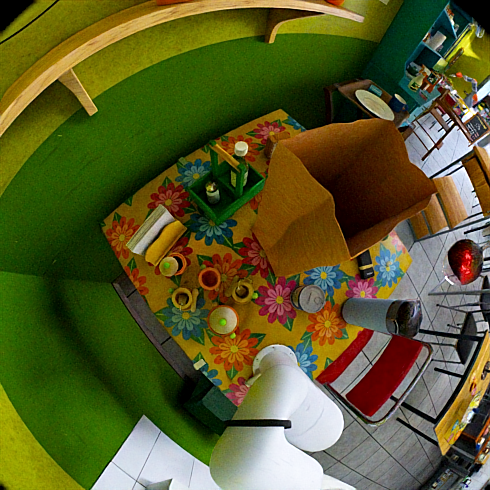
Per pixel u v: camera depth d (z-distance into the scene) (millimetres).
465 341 856
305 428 188
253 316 513
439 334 1047
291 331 513
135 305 1195
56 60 67
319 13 187
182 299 477
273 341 506
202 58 345
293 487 104
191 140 647
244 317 511
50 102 181
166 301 503
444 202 992
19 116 138
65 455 169
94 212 577
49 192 357
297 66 545
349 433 1127
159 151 586
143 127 450
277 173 247
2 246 289
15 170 216
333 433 190
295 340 510
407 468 998
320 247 246
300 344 509
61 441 196
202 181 507
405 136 643
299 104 838
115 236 518
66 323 548
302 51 465
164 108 439
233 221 548
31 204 323
